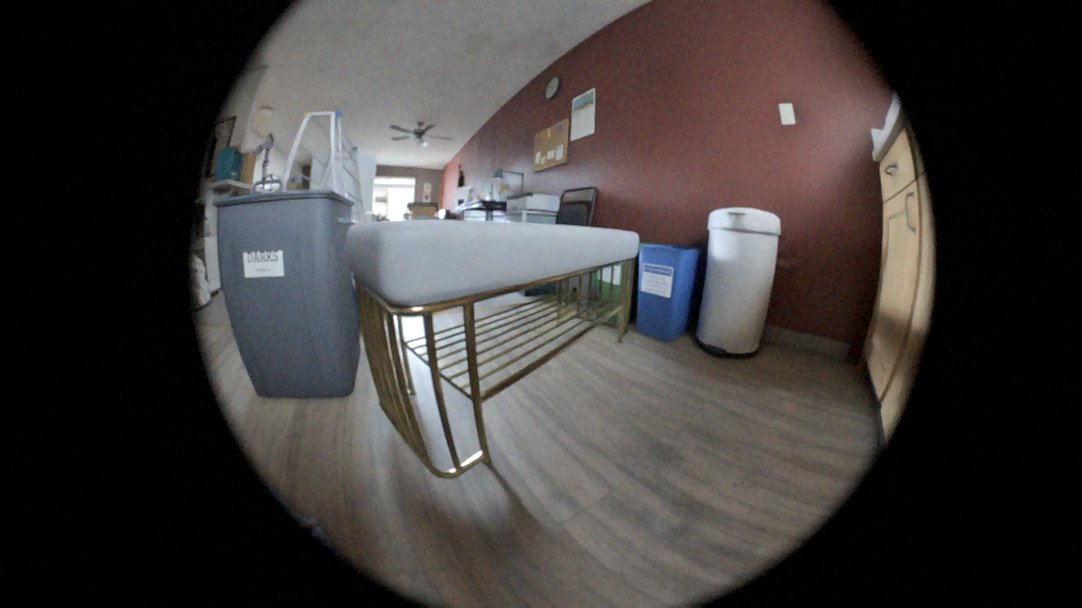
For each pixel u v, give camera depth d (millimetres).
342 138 3671
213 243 526
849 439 221
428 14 1295
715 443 422
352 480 236
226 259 216
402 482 287
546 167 2428
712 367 778
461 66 2258
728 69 952
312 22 674
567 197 2139
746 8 694
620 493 329
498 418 538
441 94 2866
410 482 294
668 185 1396
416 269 265
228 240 218
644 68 1410
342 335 493
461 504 279
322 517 109
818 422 352
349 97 2299
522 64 2329
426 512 239
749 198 1011
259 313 300
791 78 677
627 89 1560
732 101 988
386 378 367
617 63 1597
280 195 318
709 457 384
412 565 118
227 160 571
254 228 279
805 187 766
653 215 1501
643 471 379
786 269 876
